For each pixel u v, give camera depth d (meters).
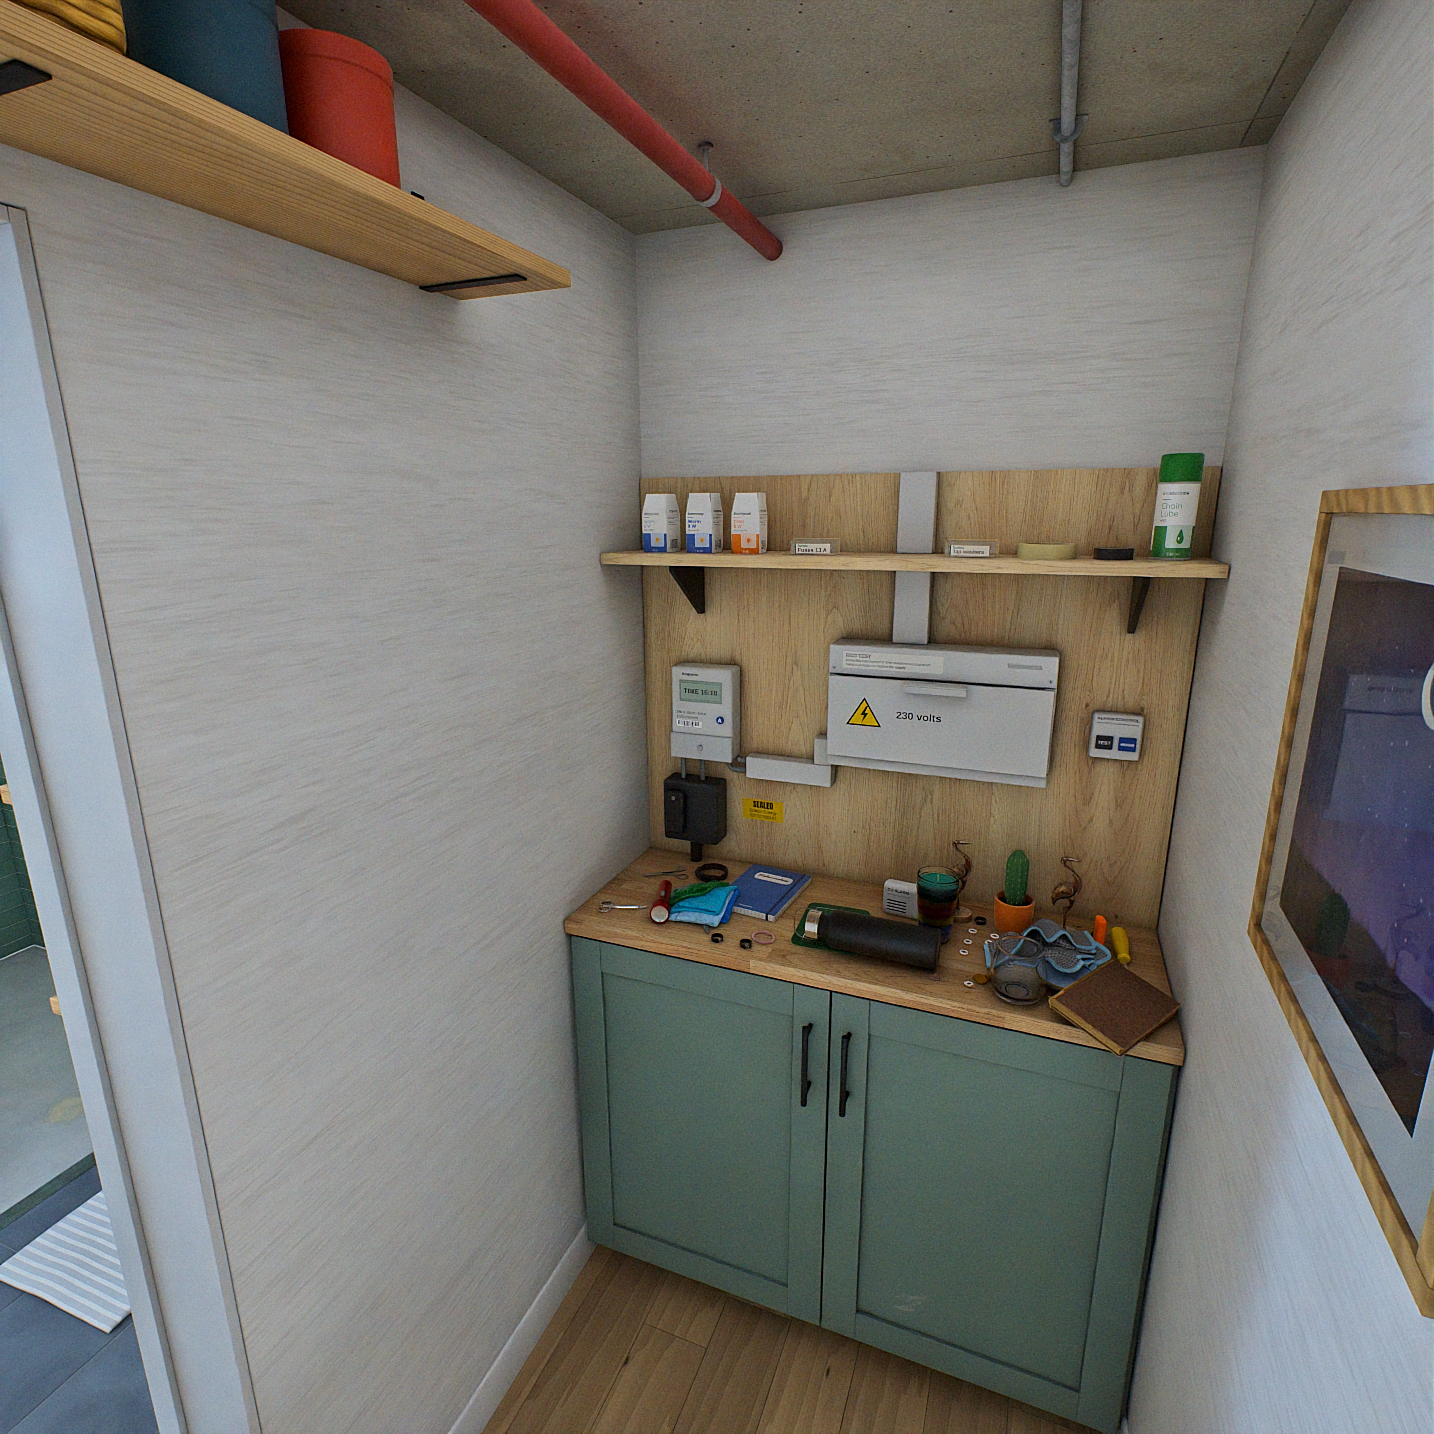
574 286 1.538
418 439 1.198
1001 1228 1.490
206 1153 0.973
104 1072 0.986
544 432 1.489
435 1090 1.363
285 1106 1.079
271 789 1.017
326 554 1.063
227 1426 1.087
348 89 0.856
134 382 0.826
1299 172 1.100
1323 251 0.960
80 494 0.790
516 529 1.436
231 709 0.957
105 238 0.790
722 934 1.633
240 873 0.986
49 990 3.018
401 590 1.193
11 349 0.754
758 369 1.699
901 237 1.542
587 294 1.582
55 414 0.761
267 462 0.972
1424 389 0.657
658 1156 1.766
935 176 1.434
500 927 1.495
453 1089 1.408
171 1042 0.922
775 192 1.502
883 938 1.501
